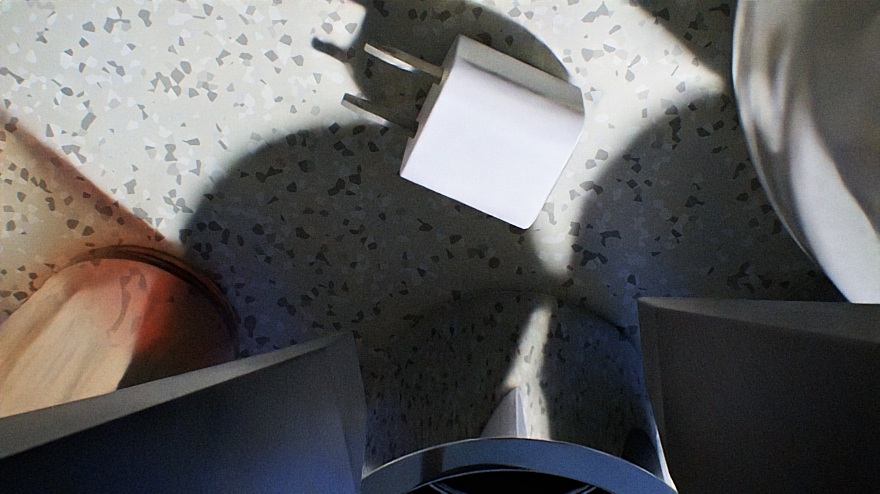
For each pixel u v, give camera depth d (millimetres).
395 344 256
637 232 244
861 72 137
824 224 152
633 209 242
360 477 111
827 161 146
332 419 102
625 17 222
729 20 221
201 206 247
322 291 256
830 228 152
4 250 255
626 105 231
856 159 142
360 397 117
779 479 74
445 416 210
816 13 140
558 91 214
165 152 242
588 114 232
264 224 249
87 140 241
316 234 249
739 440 81
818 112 144
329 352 103
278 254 252
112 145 241
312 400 97
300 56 230
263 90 234
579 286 252
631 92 230
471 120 205
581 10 222
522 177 209
